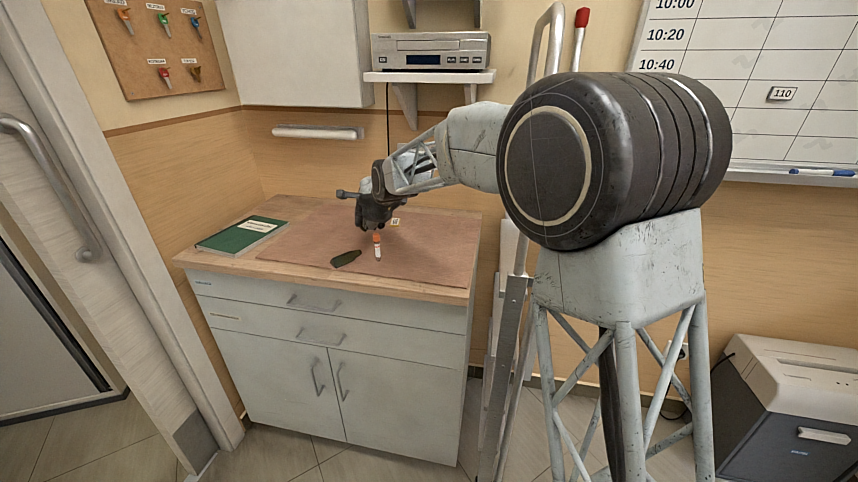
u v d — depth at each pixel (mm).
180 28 890
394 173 556
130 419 1374
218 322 1002
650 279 198
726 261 1054
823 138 833
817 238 967
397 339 875
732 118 852
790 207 942
